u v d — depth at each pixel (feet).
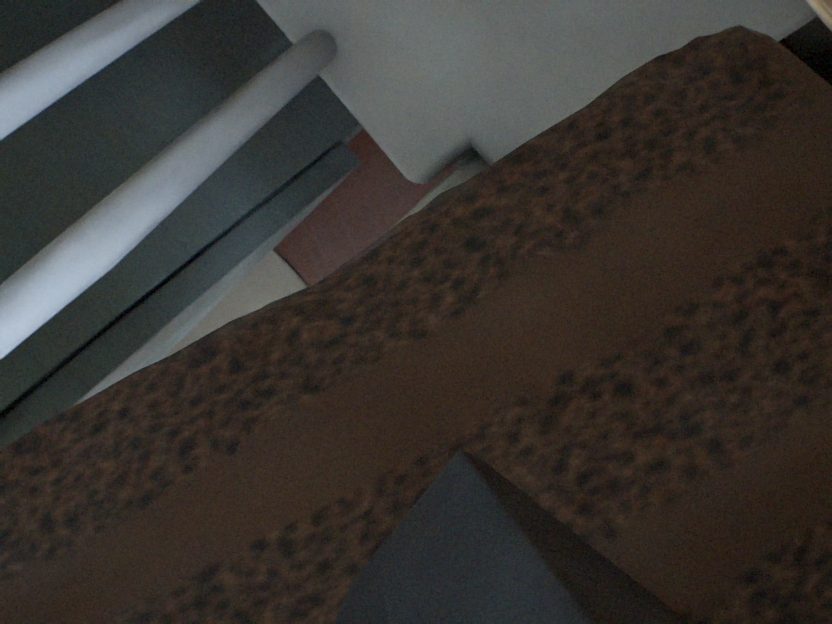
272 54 3.665
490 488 0.248
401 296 0.372
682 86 0.390
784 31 2.003
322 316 0.376
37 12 3.177
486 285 0.365
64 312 2.785
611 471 0.316
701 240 0.349
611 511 0.310
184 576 0.335
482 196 0.385
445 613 0.224
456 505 0.261
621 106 0.391
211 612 0.326
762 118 0.372
